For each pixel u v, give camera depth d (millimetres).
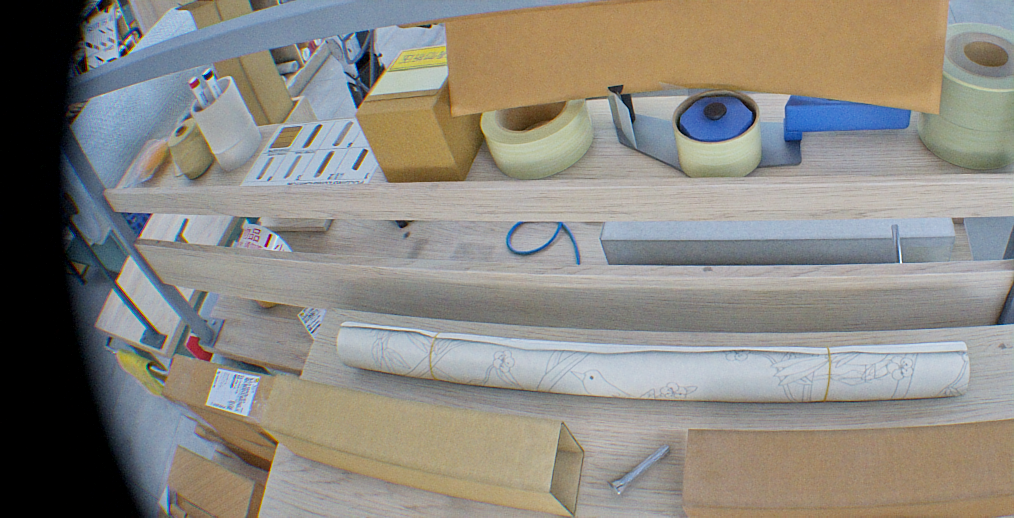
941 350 576
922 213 603
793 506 462
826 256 983
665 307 698
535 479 473
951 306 695
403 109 569
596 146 670
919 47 588
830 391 572
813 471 483
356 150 683
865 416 588
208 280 732
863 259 987
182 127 637
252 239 720
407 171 626
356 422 495
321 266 677
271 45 438
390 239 1087
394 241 1083
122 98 717
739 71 643
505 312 718
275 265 684
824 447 498
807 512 469
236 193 597
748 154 612
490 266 672
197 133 644
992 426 502
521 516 510
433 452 483
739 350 592
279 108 1009
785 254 980
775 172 634
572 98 646
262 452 786
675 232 971
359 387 595
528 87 633
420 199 598
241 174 664
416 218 618
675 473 550
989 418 578
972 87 568
